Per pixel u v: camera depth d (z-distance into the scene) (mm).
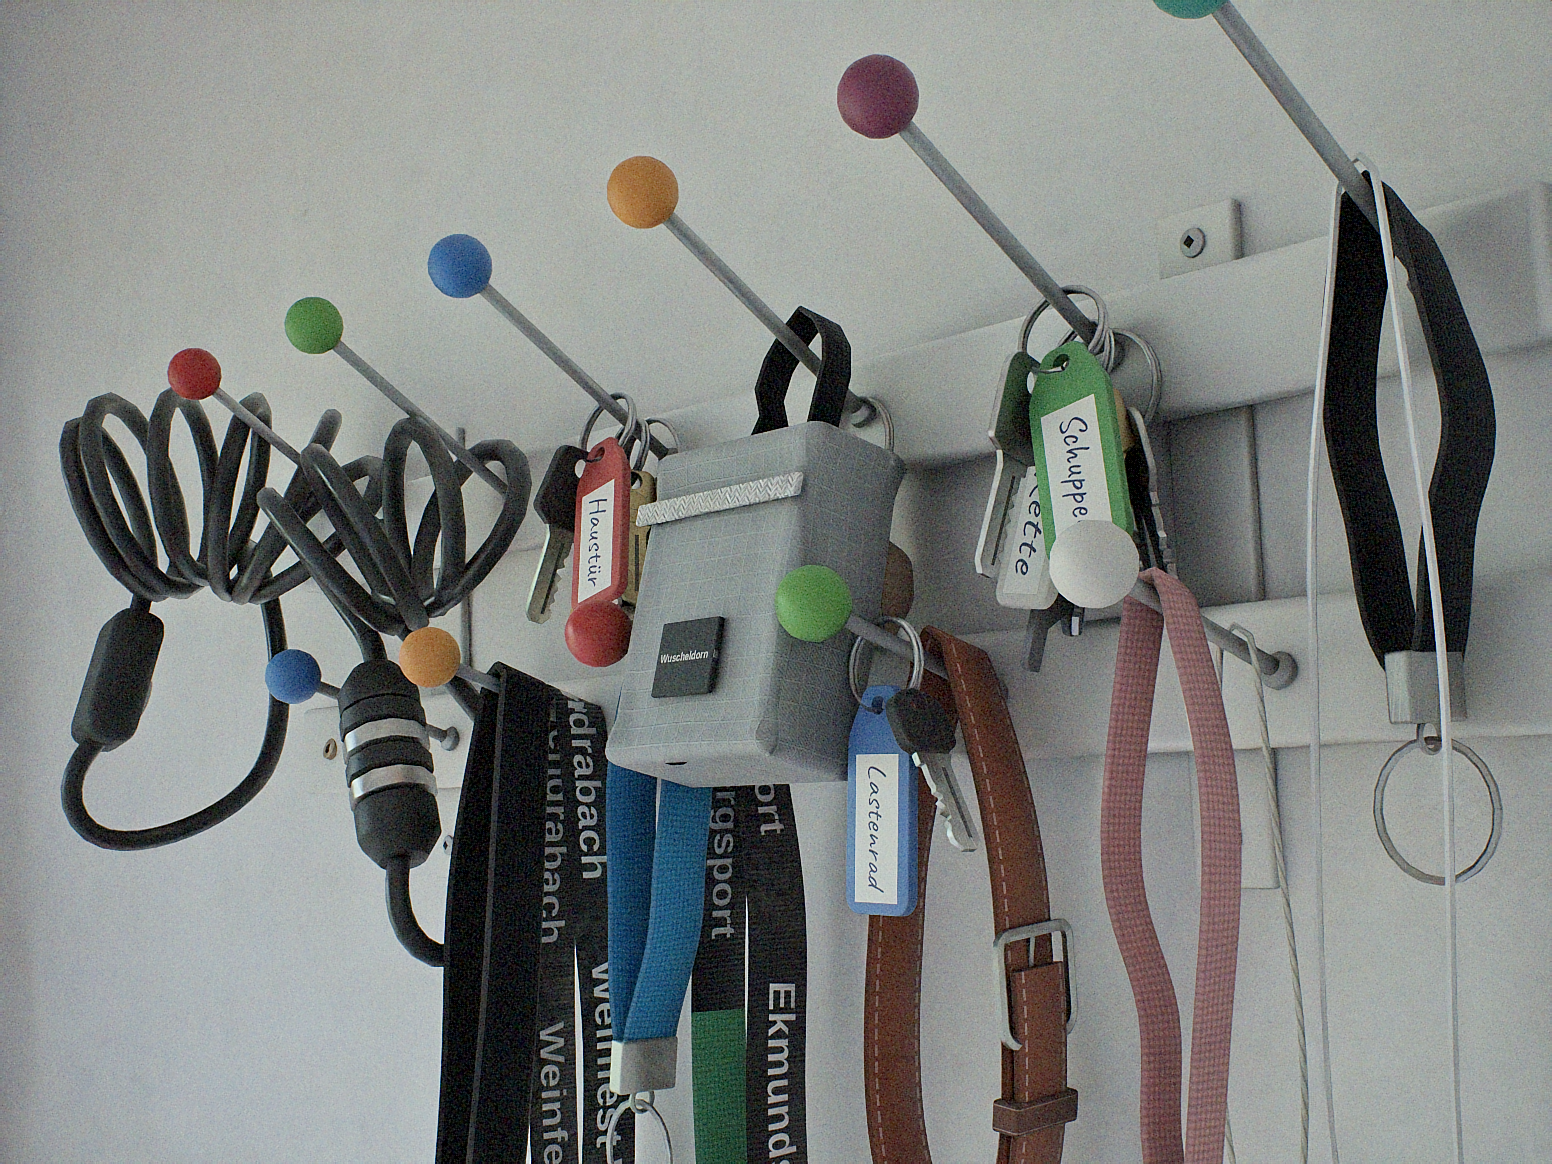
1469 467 429
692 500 557
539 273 743
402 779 670
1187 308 502
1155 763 524
